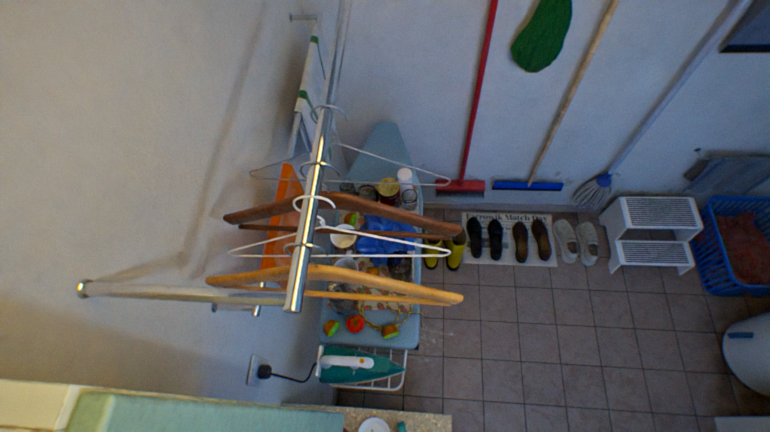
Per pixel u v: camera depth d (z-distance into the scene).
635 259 2.110
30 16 0.419
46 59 0.439
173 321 0.679
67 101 0.466
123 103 0.552
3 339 0.402
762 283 1.999
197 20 0.723
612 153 1.892
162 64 0.631
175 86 0.665
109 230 0.534
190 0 0.700
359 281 0.583
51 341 0.455
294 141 0.981
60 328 0.466
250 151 0.959
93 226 0.508
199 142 0.741
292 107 1.250
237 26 0.874
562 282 2.214
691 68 1.365
